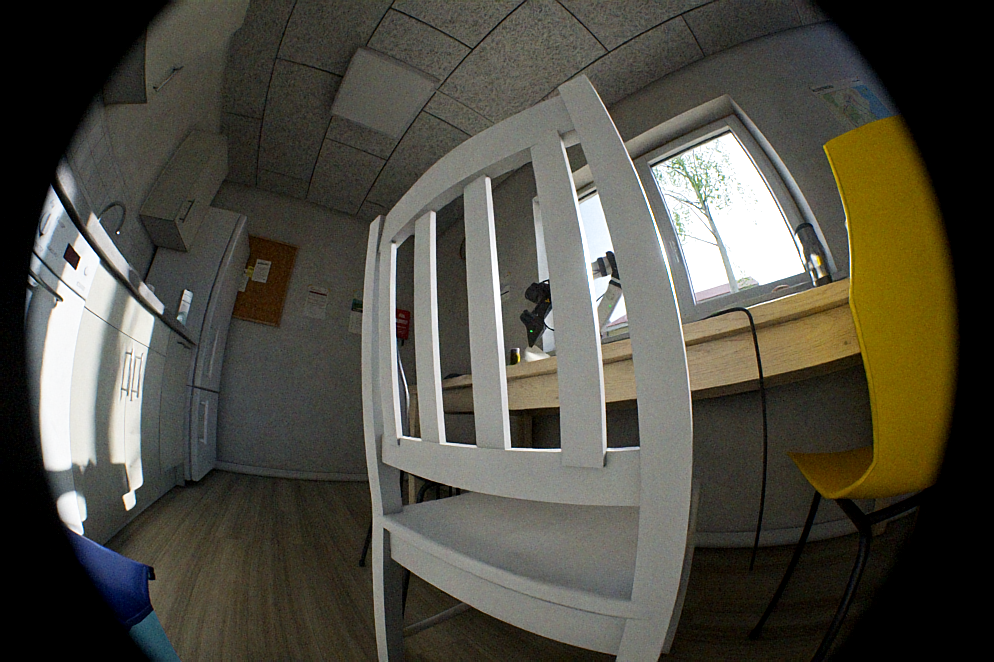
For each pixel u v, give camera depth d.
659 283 0.162
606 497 0.173
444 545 0.265
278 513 1.074
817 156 0.492
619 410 1.249
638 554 0.144
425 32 0.999
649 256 0.167
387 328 0.366
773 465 0.647
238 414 1.659
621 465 0.174
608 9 0.773
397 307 2.847
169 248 0.992
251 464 1.630
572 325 0.202
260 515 0.968
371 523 0.855
